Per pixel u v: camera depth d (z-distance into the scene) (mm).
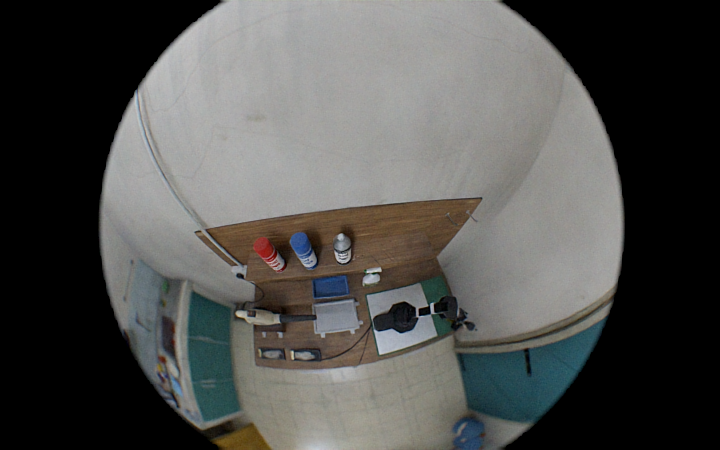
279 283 981
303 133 331
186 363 342
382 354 731
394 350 739
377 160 438
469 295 1234
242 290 1108
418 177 516
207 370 529
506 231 829
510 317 711
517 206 712
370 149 406
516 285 715
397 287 1012
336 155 401
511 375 439
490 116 329
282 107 265
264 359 630
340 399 955
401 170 482
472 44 143
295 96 253
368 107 310
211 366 612
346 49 188
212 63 98
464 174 535
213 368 620
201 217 422
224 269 766
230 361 914
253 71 171
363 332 822
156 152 152
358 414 832
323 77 234
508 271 804
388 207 586
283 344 722
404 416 788
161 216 316
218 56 93
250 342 1224
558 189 373
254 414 569
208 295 1043
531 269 600
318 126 326
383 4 88
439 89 276
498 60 156
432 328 817
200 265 680
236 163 332
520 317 616
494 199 724
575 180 236
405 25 137
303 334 784
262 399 772
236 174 357
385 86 271
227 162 318
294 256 658
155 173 191
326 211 550
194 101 144
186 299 707
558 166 337
